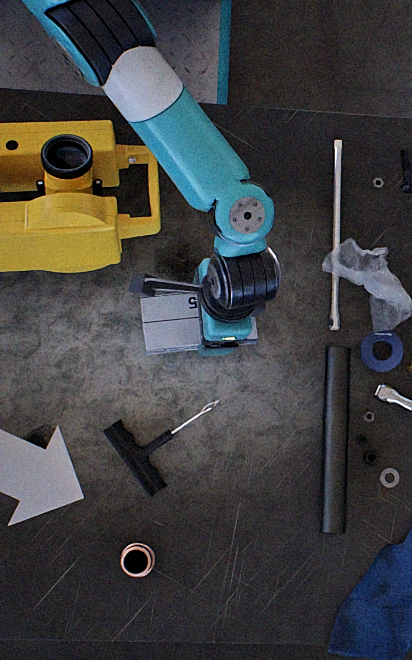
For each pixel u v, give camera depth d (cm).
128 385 177.2
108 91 148.8
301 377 180.7
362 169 185.4
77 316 177.3
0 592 171.8
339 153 184.0
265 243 156.7
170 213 180.8
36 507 173.5
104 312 177.9
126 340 177.9
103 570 174.0
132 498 175.6
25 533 173.1
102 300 178.0
